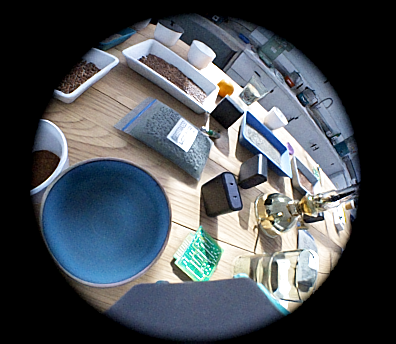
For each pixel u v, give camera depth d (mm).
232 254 259
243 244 281
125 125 243
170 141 248
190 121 336
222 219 277
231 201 217
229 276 238
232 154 374
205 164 309
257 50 1624
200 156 272
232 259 255
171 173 256
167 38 375
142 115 270
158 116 260
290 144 665
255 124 475
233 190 228
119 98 256
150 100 295
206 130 331
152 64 331
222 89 430
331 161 2032
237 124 449
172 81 336
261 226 324
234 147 391
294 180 492
